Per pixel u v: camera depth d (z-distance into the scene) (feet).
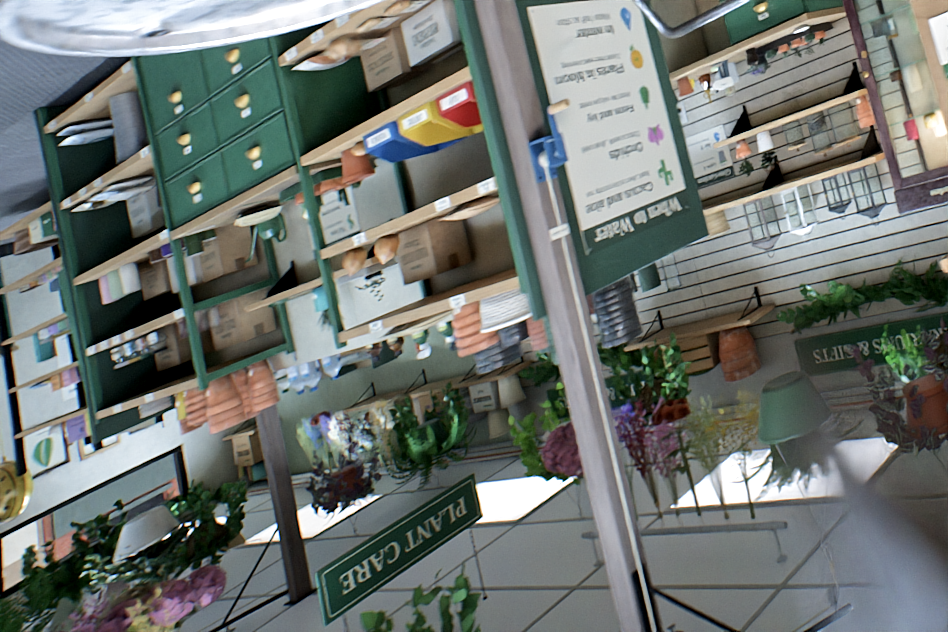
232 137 12.992
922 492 0.280
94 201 16.471
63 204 16.456
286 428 31.370
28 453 28.519
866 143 17.196
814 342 18.730
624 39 11.653
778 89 18.742
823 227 18.356
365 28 11.551
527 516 17.847
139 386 16.843
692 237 11.734
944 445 14.034
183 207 14.034
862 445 0.312
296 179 12.521
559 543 15.832
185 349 16.377
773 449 10.271
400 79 12.519
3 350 24.426
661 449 13.301
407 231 12.164
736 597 11.709
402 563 13.759
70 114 16.020
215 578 14.171
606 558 9.458
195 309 14.284
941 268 16.954
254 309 15.194
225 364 15.425
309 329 14.964
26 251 24.772
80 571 23.643
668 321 20.963
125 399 16.655
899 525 0.271
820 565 11.739
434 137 11.230
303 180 11.992
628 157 11.176
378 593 16.722
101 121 16.794
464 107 10.747
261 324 15.219
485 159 12.119
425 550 14.072
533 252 9.750
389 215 13.449
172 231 14.208
